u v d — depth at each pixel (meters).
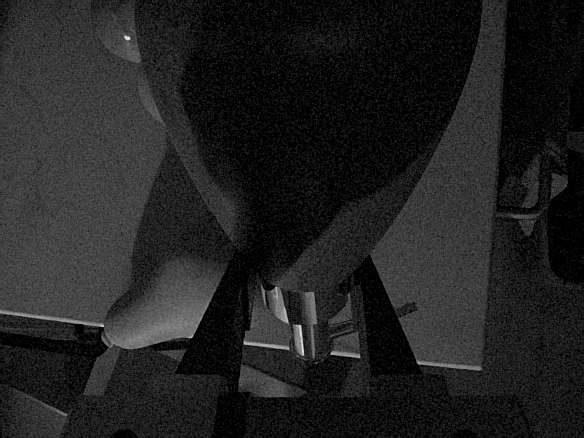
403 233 0.415
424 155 0.191
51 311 0.446
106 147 0.457
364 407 0.159
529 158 0.601
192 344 0.200
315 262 0.211
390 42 0.154
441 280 0.407
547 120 0.518
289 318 0.251
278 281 0.226
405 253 0.413
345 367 1.215
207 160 0.178
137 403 0.161
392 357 0.193
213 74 0.155
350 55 0.153
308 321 0.251
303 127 0.163
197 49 0.153
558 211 1.188
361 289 0.224
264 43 0.149
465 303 0.402
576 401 1.140
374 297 0.220
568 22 0.904
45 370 1.310
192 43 0.153
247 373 1.104
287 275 0.219
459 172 0.414
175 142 0.185
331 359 1.221
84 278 0.445
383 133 0.172
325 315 0.251
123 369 1.284
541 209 0.515
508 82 0.553
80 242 0.450
